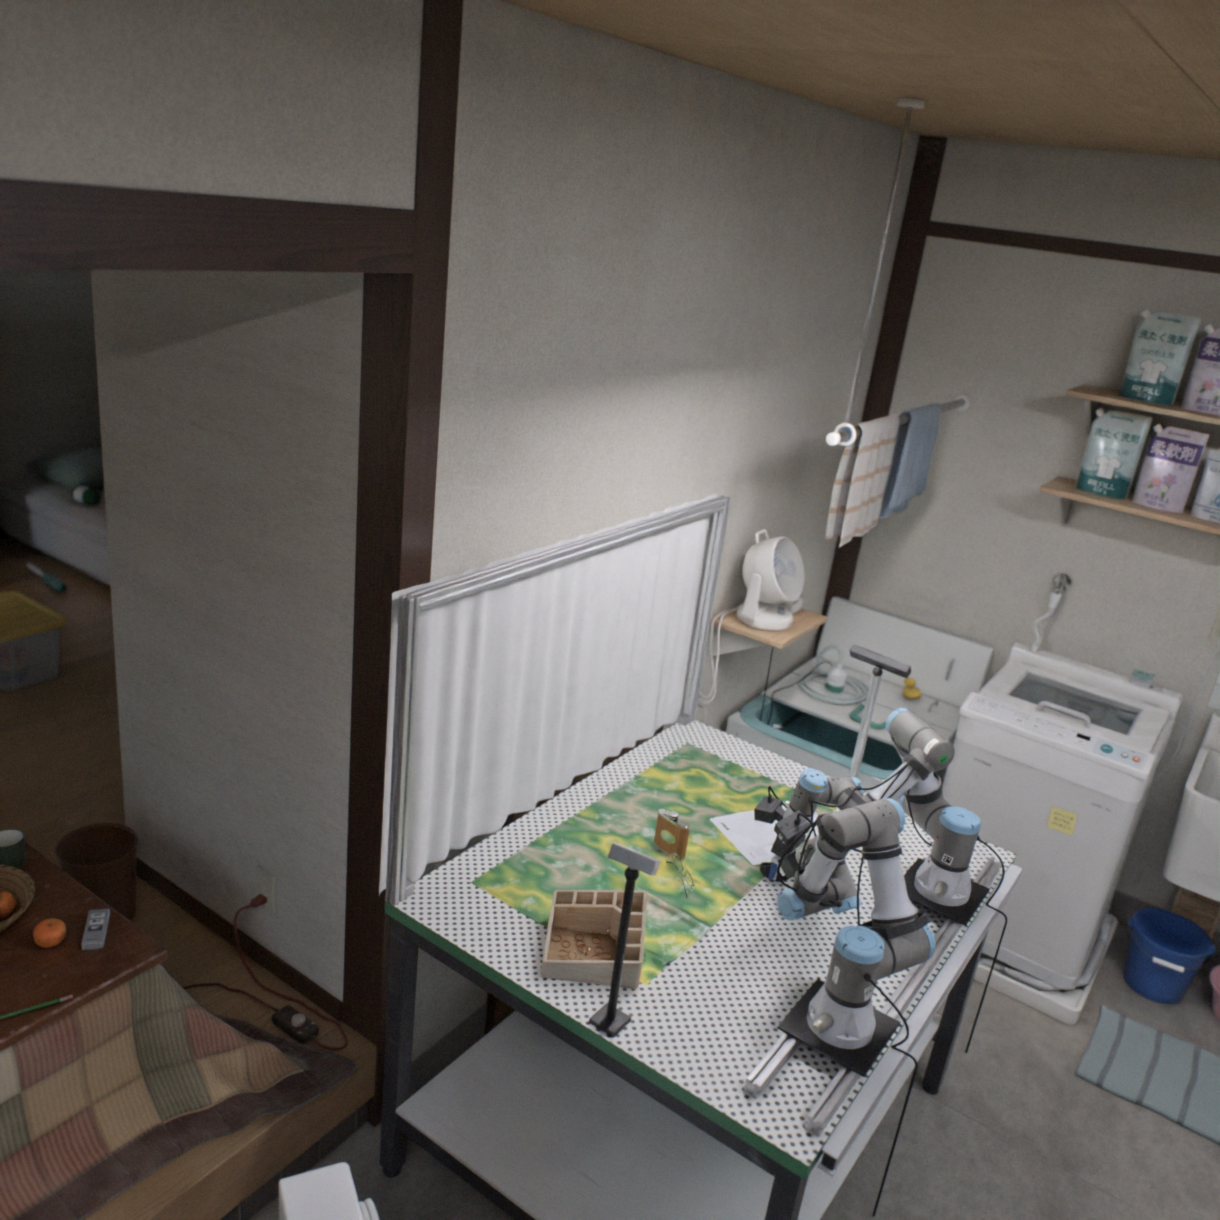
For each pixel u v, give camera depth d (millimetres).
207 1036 2385
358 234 1814
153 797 2957
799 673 4138
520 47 1998
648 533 2689
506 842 2556
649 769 2957
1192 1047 3332
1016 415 3705
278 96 1617
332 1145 2628
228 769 2704
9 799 3382
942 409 3576
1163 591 3572
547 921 2301
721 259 2830
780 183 2967
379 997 2563
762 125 2795
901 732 2425
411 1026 2441
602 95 2233
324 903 2603
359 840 2455
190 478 2494
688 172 2580
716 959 2251
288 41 1603
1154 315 3283
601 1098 2594
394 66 1776
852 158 3289
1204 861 3288
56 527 5051
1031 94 2280
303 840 2589
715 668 3611
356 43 1702
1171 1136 2998
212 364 2344
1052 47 1699
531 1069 2652
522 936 2247
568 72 2126
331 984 2672
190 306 2338
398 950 2337
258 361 2252
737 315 2994
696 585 3099
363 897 2501
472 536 2323
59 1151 2191
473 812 2529
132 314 2468
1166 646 3608
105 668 4269
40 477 5308
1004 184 3548
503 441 2311
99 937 2295
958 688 4013
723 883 2503
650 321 2641
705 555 3095
